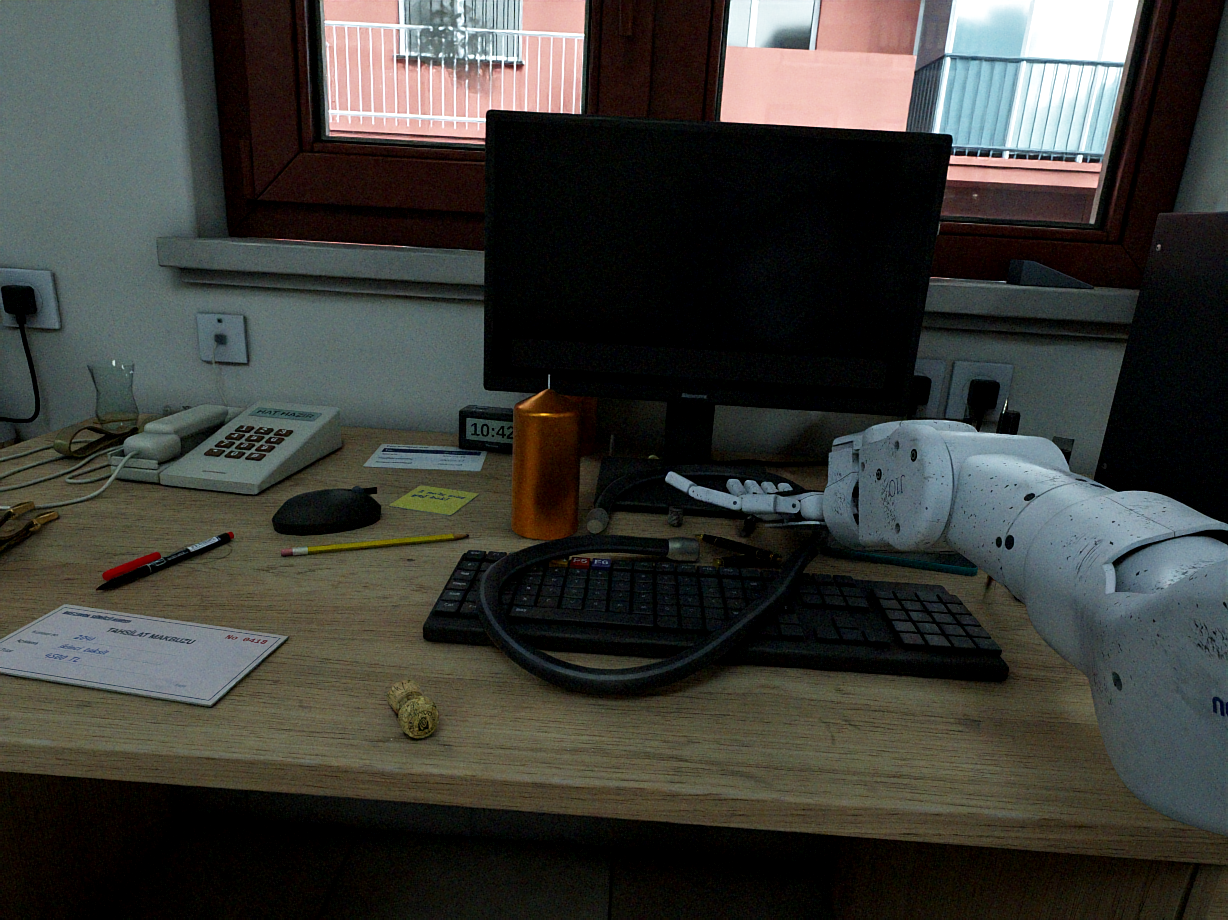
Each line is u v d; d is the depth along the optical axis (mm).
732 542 773
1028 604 397
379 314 1136
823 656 584
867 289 893
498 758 474
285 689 530
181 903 1226
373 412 1179
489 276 908
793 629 604
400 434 1148
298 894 1254
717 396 937
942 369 1115
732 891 1307
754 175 864
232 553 730
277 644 577
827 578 697
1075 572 358
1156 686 277
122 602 631
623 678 530
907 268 885
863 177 859
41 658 544
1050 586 373
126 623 594
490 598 588
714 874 1339
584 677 530
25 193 1109
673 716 525
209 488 877
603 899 1277
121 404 1192
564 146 864
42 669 531
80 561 697
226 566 703
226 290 1136
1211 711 252
